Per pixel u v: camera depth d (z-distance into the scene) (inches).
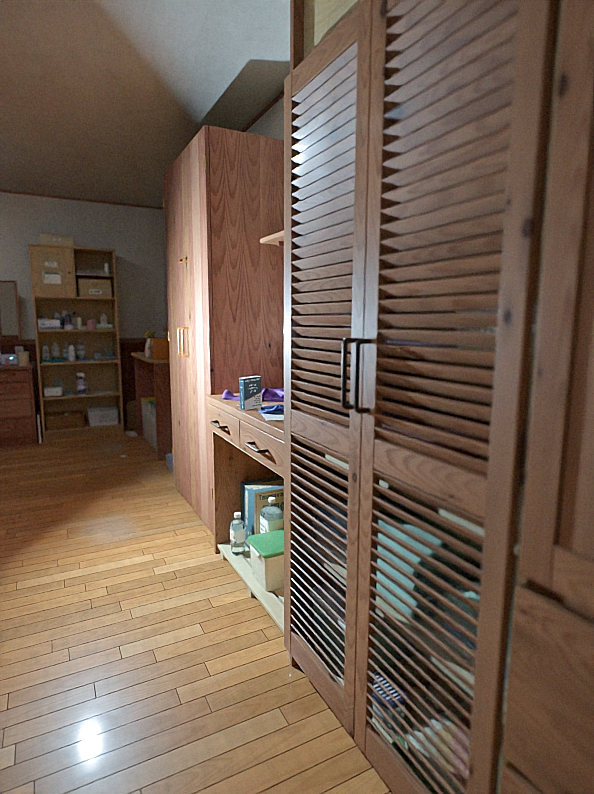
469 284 33.21
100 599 81.26
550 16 26.86
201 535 105.65
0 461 159.89
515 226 29.37
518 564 31.96
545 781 30.17
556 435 27.88
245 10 75.11
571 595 27.75
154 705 58.97
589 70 24.91
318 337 56.81
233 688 61.76
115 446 179.56
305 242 53.48
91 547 99.80
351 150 43.97
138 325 208.79
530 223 28.46
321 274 50.89
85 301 196.95
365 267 43.29
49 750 52.74
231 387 98.98
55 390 187.17
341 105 45.35
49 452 170.99
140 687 61.85
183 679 63.26
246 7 74.39
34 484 137.76
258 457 71.24
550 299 27.66
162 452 161.71
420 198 36.46
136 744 53.53
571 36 25.61
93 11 75.54
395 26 37.76
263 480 97.79
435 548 37.60
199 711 58.10
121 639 71.12
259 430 70.23
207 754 52.35
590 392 26.24
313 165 50.76
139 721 56.61
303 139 51.52
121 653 68.13
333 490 51.46
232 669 65.12
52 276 179.78
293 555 61.54
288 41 83.39
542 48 27.09
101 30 80.49
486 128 31.27
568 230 26.45
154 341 157.01
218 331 96.08
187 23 78.48
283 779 49.53
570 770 28.59
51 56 88.52
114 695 60.51
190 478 116.10
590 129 25.08
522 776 32.44
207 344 96.71
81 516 115.50
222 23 78.43
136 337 209.08
